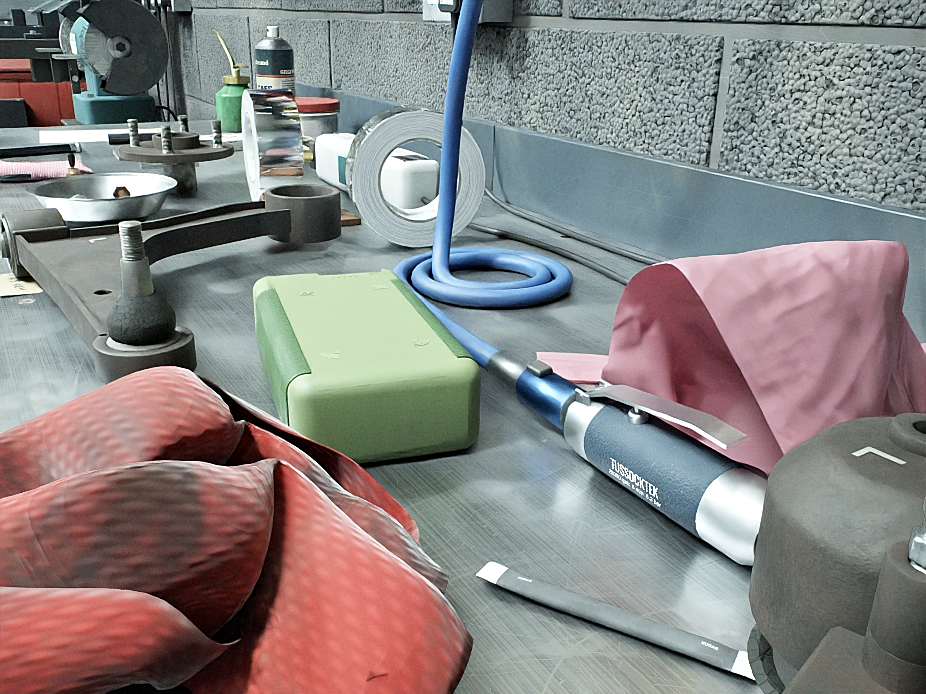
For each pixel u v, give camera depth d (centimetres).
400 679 27.0
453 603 34.1
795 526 20.9
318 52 155.6
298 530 31.0
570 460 45.3
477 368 44.6
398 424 43.5
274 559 31.0
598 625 33.1
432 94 122.7
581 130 95.2
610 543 38.2
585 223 94.2
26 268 68.4
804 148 70.9
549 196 99.0
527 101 103.0
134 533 26.5
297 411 41.9
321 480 34.9
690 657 31.5
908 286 62.8
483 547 37.7
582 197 93.8
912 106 62.4
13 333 61.0
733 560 37.2
